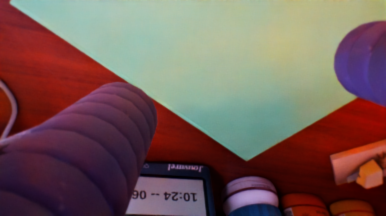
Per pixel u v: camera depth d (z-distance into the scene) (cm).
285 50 22.8
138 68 23.0
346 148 32.7
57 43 22.5
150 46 21.9
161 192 28.9
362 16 21.4
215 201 37.9
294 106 26.7
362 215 37.7
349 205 38.6
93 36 21.1
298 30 21.8
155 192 28.8
